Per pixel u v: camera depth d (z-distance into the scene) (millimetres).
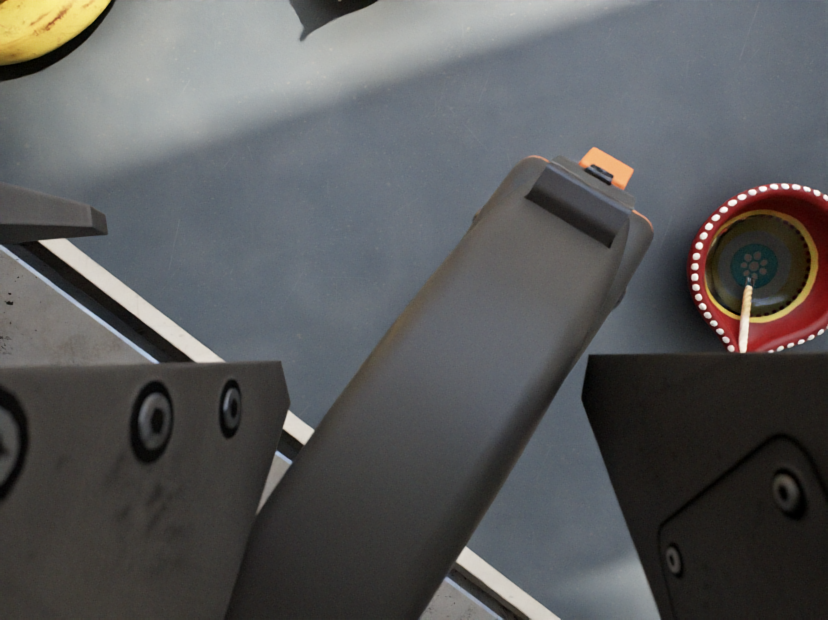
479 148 283
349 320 298
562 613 313
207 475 67
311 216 292
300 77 283
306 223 292
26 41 264
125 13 283
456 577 332
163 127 290
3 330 319
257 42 282
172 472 58
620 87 275
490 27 275
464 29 276
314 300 298
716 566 55
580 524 306
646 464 73
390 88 281
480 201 286
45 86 290
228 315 301
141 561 52
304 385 304
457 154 284
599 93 276
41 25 261
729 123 275
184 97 287
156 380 55
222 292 300
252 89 285
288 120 286
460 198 287
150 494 54
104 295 346
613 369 86
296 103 285
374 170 287
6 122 294
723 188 279
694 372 59
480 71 278
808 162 275
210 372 69
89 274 303
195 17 282
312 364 302
